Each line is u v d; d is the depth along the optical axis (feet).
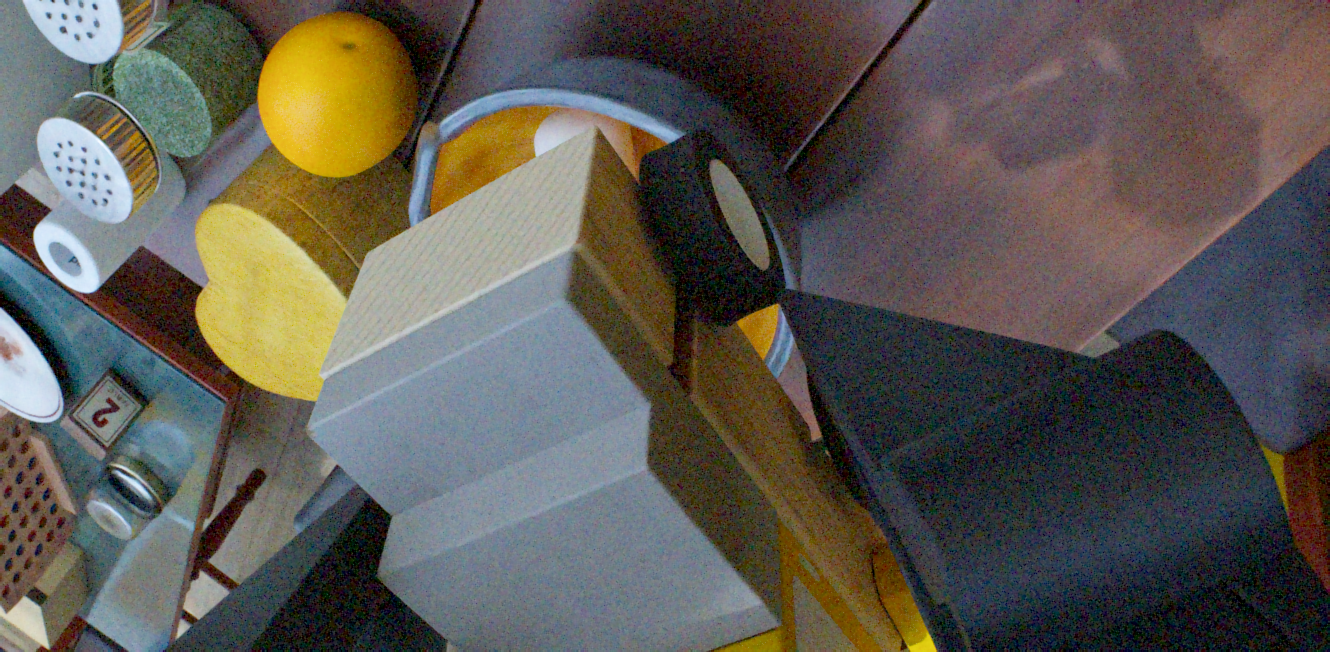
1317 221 2.200
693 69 1.383
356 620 0.388
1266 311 2.394
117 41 1.246
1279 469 3.546
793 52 1.315
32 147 1.736
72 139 1.405
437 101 1.573
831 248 1.489
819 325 0.382
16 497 5.286
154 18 1.292
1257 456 0.191
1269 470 0.190
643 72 1.234
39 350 4.674
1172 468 0.195
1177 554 0.194
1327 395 2.467
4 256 4.263
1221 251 2.345
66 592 6.169
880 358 0.331
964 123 1.291
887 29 1.249
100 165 1.419
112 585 6.309
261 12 1.577
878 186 1.396
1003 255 1.392
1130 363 0.212
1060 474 0.201
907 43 1.251
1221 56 1.111
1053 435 0.206
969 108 1.276
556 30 1.418
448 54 1.509
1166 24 1.114
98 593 6.527
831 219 1.457
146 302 4.584
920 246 1.432
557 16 1.403
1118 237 1.309
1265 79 1.106
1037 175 1.298
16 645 14.574
